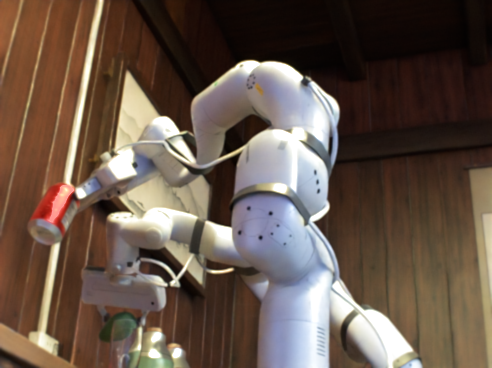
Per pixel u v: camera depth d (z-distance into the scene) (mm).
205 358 3021
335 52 3800
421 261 3258
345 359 3159
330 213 3503
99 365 2183
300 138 1116
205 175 3098
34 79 2008
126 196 2391
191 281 2820
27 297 1870
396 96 3692
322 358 984
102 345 2214
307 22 3611
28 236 1905
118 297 1796
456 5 3445
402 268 3271
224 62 3694
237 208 1031
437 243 3274
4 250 1799
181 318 2822
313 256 1034
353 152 3583
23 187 1907
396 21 3568
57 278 2017
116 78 2413
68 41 2209
